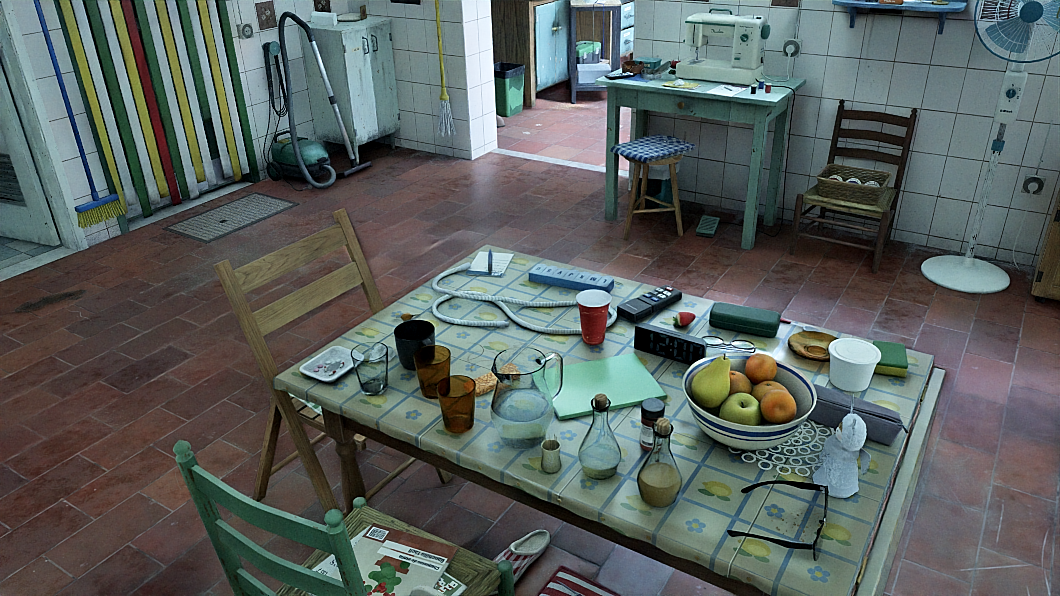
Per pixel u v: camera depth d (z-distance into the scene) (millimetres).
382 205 4654
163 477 2596
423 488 2521
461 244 4147
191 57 4443
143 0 4144
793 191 4246
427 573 1634
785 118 3985
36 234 4226
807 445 1495
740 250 4007
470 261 2227
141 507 2474
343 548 1180
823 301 3526
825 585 1207
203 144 4645
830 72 3899
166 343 3338
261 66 4878
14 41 3682
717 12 4070
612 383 1671
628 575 2195
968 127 3679
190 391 3024
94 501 2503
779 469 1439
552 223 4363
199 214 4585
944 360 3093
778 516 1336
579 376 1697
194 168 4628
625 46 7554
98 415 2903
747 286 3666
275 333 3390
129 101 4209
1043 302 3474
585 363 1740
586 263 3916
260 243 4216
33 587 2205
